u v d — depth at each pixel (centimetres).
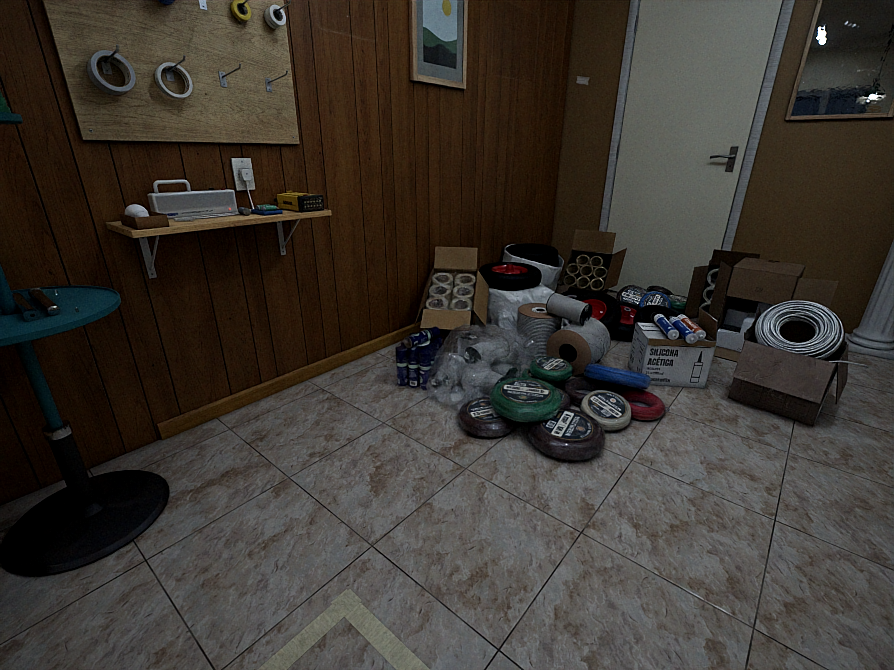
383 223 226.7
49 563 115.6
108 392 151.4
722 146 279.3
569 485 147.2
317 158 189.1
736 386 196.9
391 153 219.1
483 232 295.8
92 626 102.5
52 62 121.1
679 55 280.1
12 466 136.6
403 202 233.6
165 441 167.6
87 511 128.8
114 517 129.2
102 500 133.6
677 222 308.5
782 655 97.8
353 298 224.0
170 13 136.6
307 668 94.6
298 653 97.3
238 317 180.1
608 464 157.3
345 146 198.1
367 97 200.4
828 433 175.8
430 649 98.4
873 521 133.7
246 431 174.0
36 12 116.5
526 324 230.9
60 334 137.4
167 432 168.8
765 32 251.1
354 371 222.0
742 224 284.2
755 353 186.4
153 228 128.8
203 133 151.9
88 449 151.1
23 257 126.5
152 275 152.2
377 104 205.5
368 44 194.0
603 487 146.4
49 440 118.7
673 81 286.2
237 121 159.3
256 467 154.3
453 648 98.6
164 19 135.9
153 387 162.0
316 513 135.0
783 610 107.4
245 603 108.0
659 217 315.0
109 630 101.7
